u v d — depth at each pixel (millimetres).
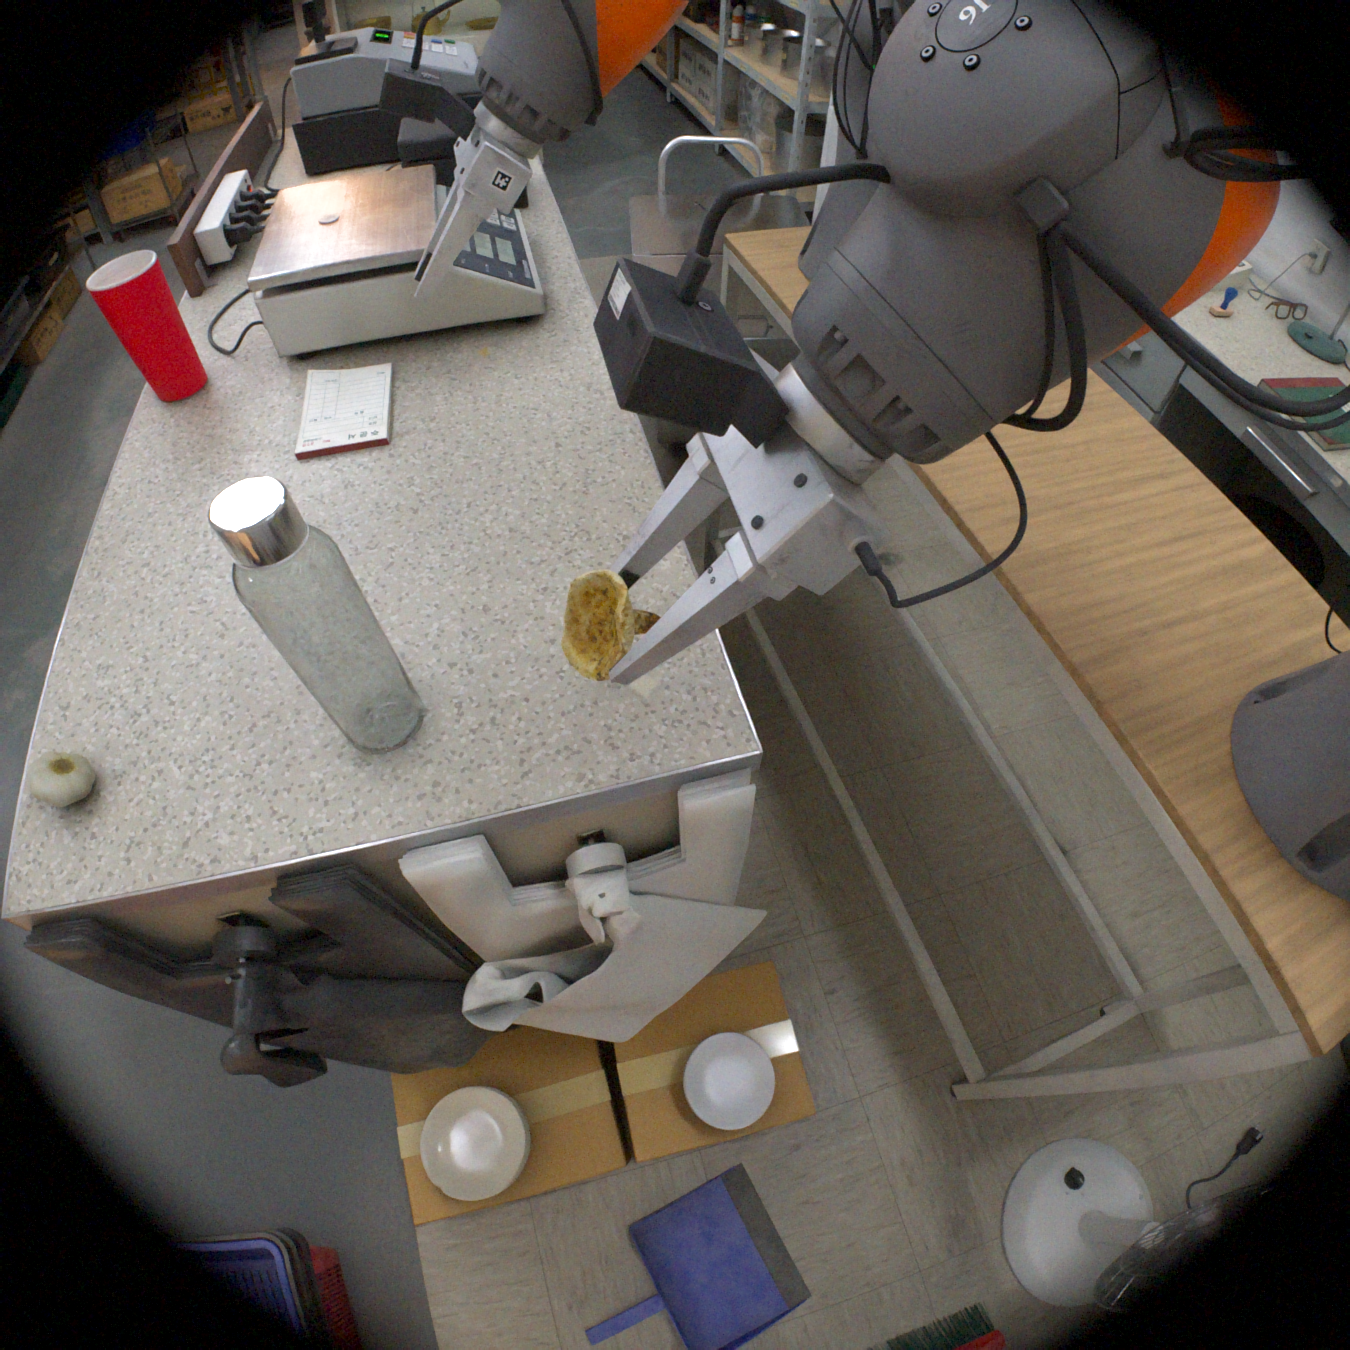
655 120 4017
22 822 463
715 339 245
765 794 1486
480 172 526
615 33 469
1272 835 534
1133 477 803
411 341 834
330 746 514
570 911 644
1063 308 209
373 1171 1061
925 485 796
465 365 803
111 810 475
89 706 525
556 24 457
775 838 1430
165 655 557
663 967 751
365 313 780
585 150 3664
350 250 736
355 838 474
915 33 194
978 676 1678
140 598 592
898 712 1613
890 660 1698
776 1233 1034
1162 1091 1151
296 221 790
